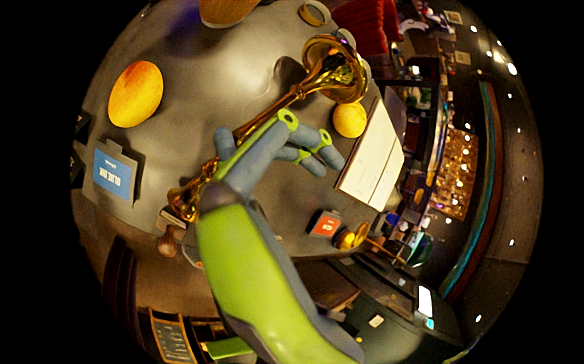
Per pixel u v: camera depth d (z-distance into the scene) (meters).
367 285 2.008
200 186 0.143
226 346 0.206
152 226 0.134
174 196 0.128
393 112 0.962
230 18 0.086
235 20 0.097
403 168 3.717
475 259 1.580
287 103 0.163
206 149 0.170
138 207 0.113
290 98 0.162
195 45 0.097
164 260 0.787
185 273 0.956
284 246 0.329
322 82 0.164
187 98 0.128
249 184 0.055
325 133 0.112
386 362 0.711
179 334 0.559
